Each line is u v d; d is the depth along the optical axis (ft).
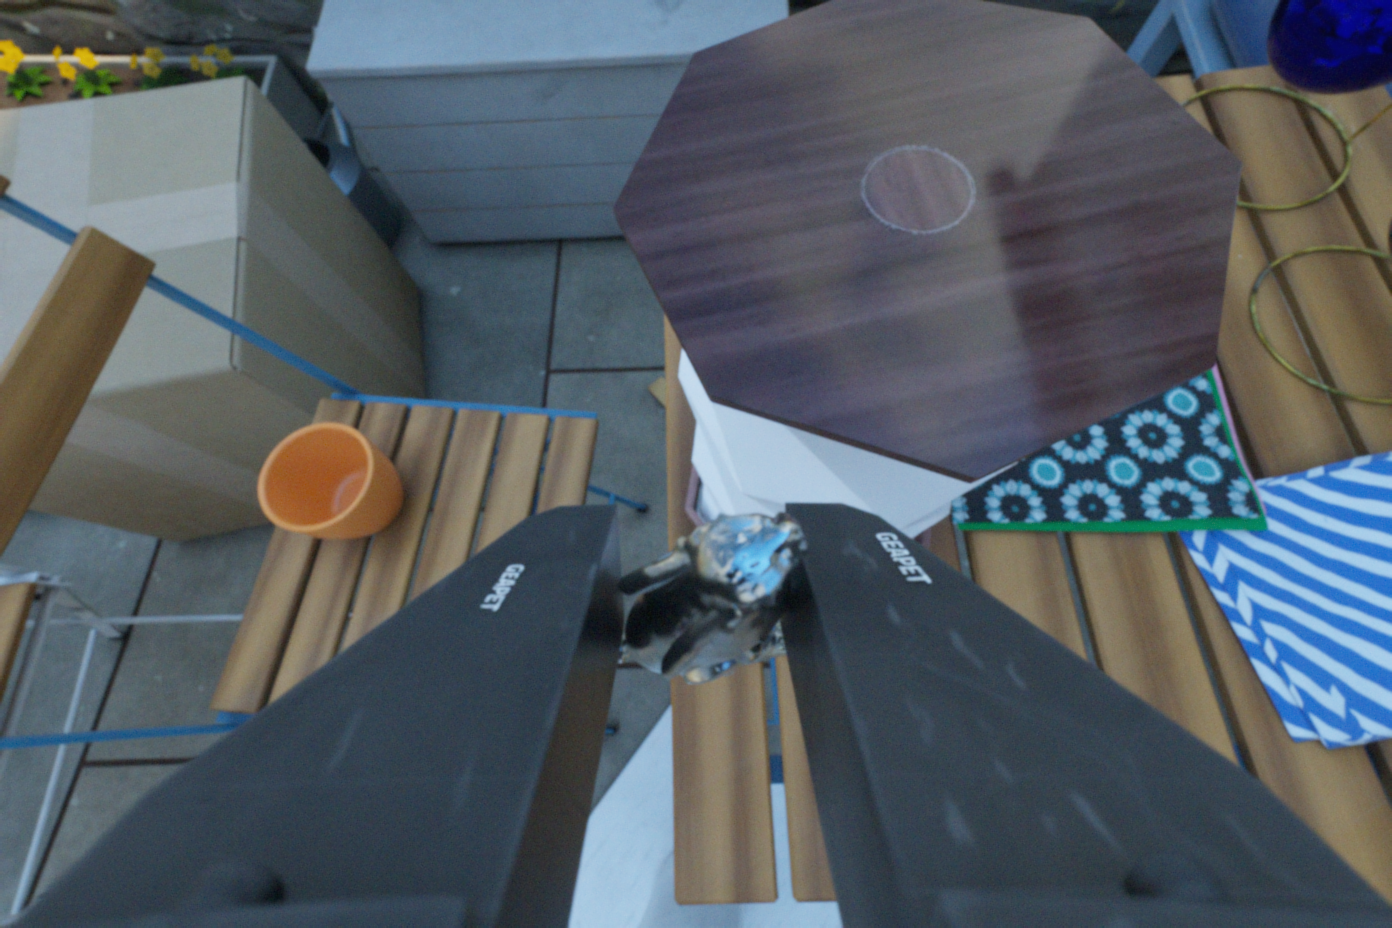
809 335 0.491
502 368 4.340
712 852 1.144
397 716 0.201
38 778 3.560
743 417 0.681
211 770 0.184
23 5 4.575
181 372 2.454
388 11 3.444
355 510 2.032
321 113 5.288
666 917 2.230
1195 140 0.537
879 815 0.167
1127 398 0.457
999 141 0.550
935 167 0.545
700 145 0.568
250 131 2.928
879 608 0.255
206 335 2.504
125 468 3.007
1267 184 1.600
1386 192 1.569
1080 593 1.293
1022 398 0.462
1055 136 0.549
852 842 0.198
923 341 0.484
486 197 4.233
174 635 3.799
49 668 3.773
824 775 0.242
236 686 2.156
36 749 3.615
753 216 0.536
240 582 3.894
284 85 4.791
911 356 0.480
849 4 0.623
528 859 0.167
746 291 0.509
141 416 2.637
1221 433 1.359
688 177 0.555
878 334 0.488
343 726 0.198
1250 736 1.167
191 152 2.854
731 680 1.249
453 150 3.860
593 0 3.391
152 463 3.013
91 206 2.767
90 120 2.948
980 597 0.262
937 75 0.583
